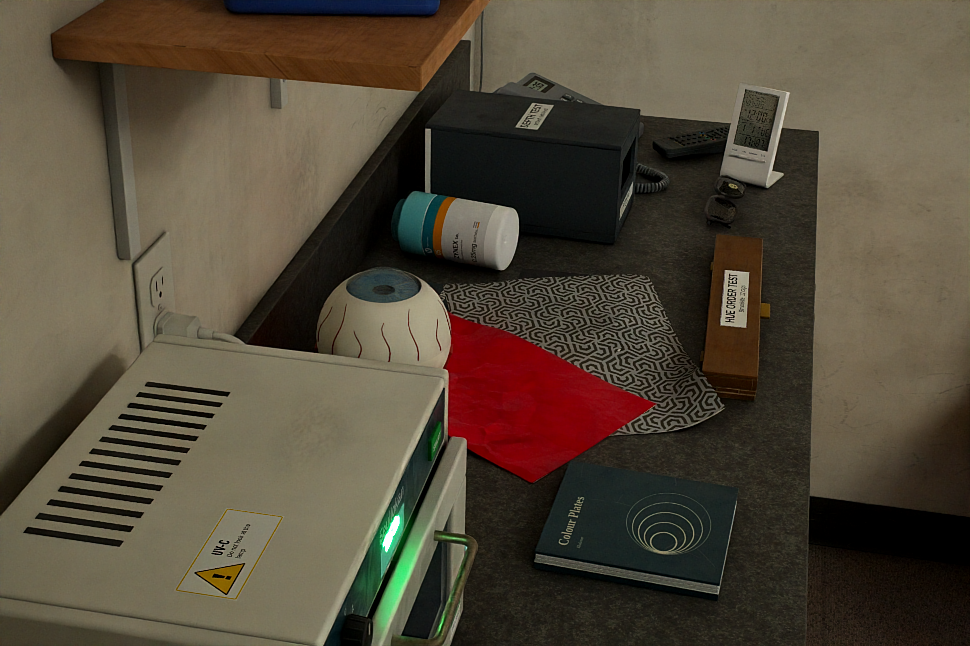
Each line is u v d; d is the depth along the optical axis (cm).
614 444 153.4
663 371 166.6
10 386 106.3
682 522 138.2
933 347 263.1
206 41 105.4
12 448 107.7
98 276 118.5
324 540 95.5
